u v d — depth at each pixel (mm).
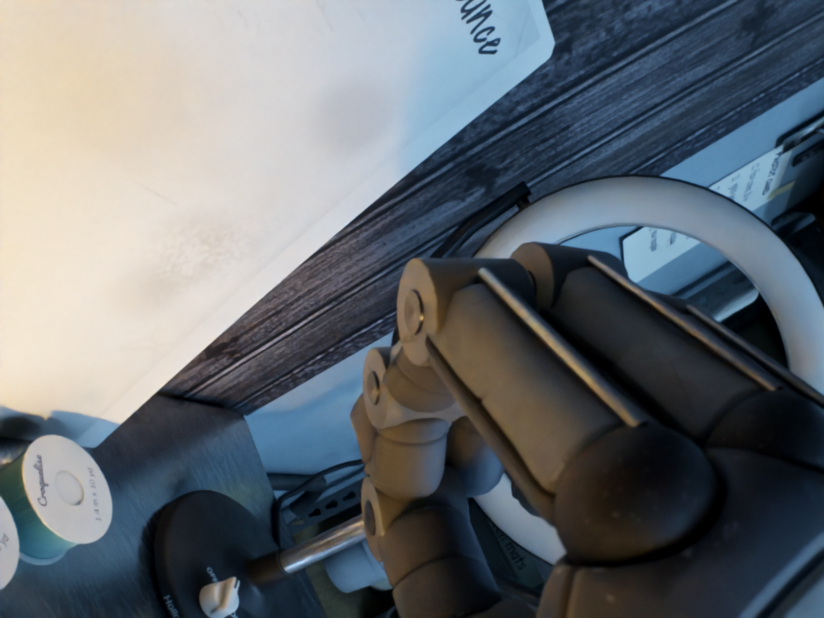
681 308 126
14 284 297
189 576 443
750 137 680
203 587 444
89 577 383
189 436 572
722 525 65
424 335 108
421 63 346
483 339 96
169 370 435
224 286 400
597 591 65
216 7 251
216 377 618
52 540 341
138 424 516
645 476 67
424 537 128
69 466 370
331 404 846
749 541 64
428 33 331
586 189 431
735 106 591
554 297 115
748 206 886
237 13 259
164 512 476
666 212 410
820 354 374
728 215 395
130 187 298
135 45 243
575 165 563
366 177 398
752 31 485
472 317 100
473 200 541
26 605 328
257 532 549
